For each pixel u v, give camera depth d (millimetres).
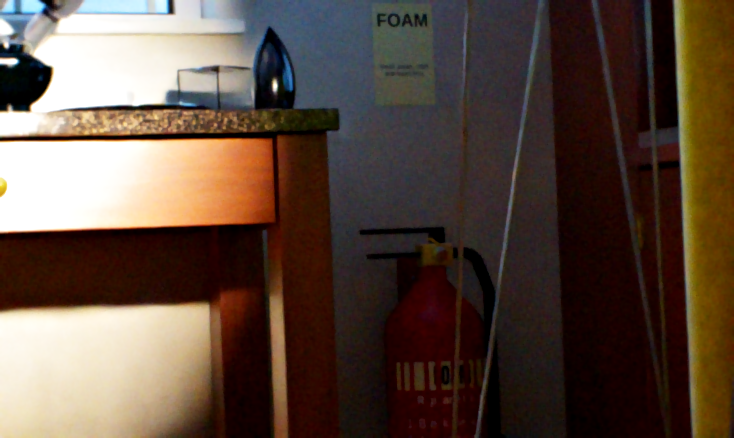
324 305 2578
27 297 2883
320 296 2577
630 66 2879
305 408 2566
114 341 2921
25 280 2883
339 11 3045
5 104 2485
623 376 2935
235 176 2551
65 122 2457
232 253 2896
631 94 2879
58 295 2897
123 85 2936
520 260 3127
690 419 2734
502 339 3114
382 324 3052
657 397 2828
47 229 2473
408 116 3075
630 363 2911
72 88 2912
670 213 2771
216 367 2922
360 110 3051
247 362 2899
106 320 2918
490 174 3115
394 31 3069
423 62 3083
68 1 2621
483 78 3116
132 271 2932
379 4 3063
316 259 2576
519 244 3127
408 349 2917
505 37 3130
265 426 2905
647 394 2861
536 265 3135
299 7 3025
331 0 3041
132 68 2941
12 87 2466
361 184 3048
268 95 2620
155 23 2923
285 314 2561
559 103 3126
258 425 2902
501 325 3114
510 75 3131
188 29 2938
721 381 1817
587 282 3046
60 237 2861
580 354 3080
